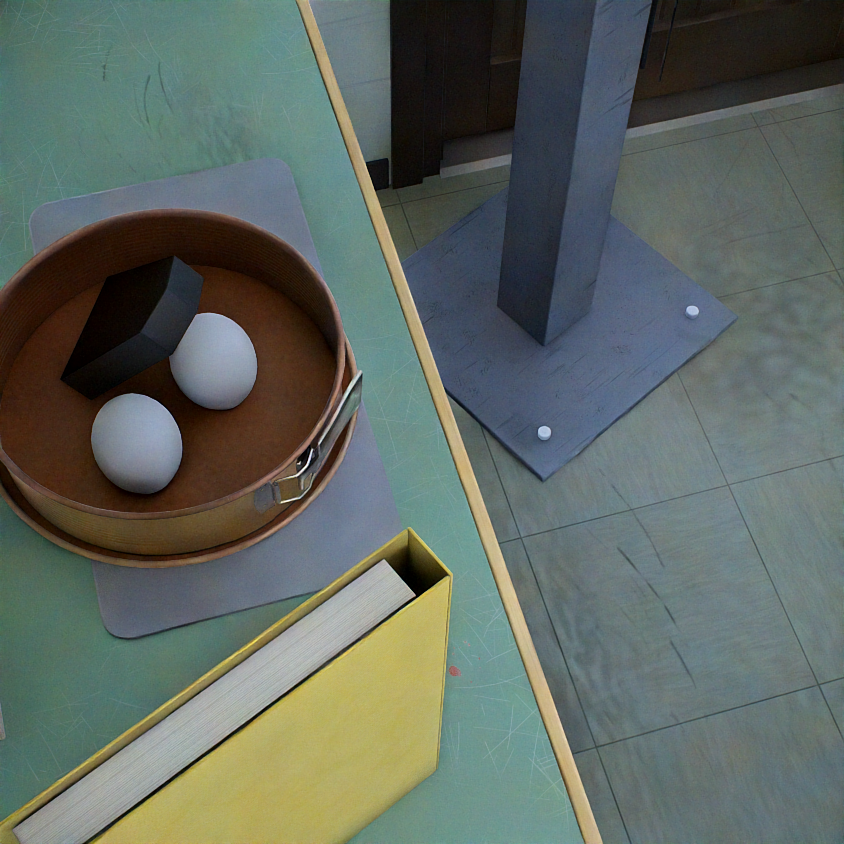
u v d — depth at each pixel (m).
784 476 1.981
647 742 1.782
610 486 1.970
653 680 1.824
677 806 1.740
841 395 2.051
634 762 1.768
